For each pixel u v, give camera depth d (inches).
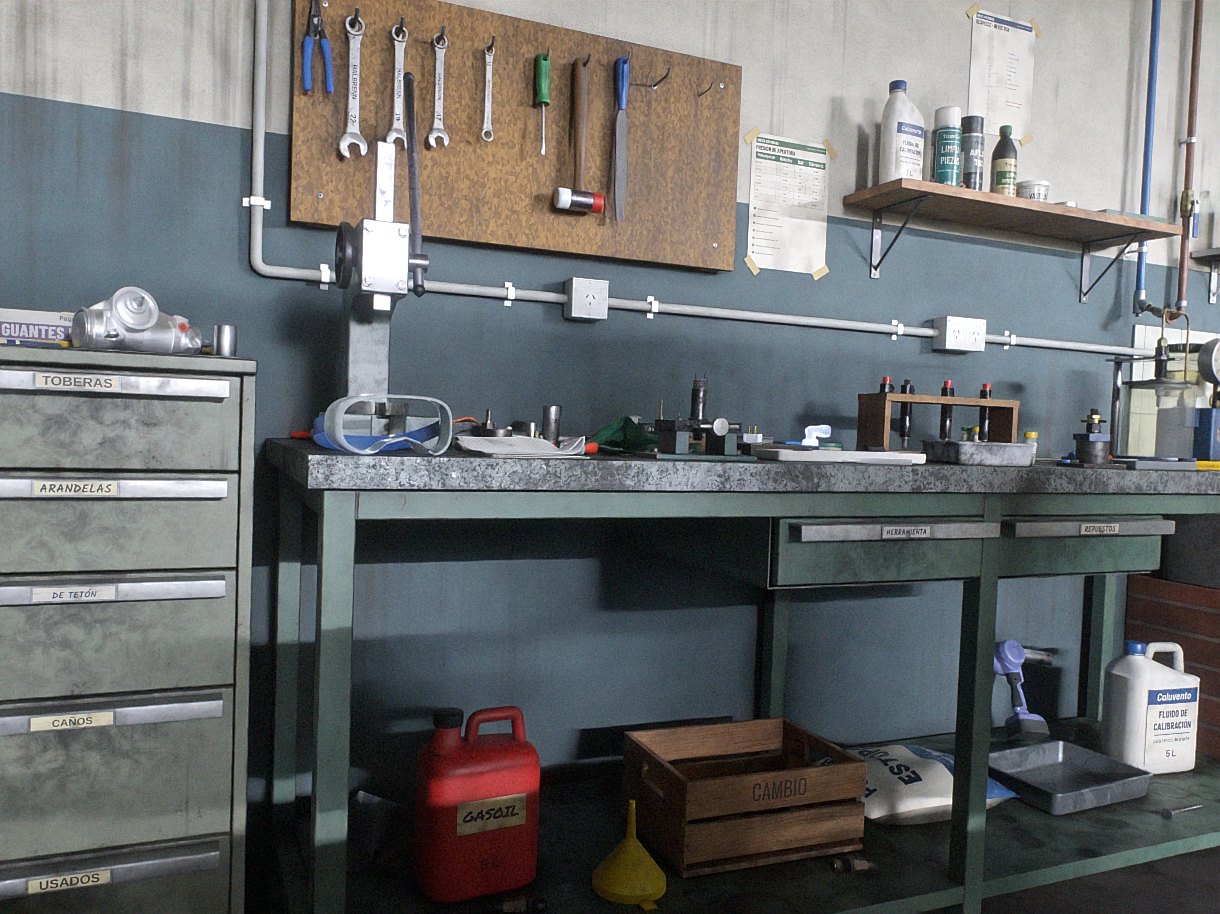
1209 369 84.33
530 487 47.70
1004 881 63.55
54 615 47.40
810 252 85.71
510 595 75.89
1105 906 76.04
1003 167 87.80
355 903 56.98
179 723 49.97
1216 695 95.40
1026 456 66.02
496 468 46.94
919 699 93.58
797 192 84.83
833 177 86.39
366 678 71.60
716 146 79.69
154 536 49.05
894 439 90.72
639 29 77.95
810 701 88.28
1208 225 107.23
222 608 50.54
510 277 74.58
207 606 50.24
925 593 93.21
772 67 83.23
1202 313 107.57
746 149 82.58
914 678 93.19
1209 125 106.47
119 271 63.60
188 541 49.71
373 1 67.91
